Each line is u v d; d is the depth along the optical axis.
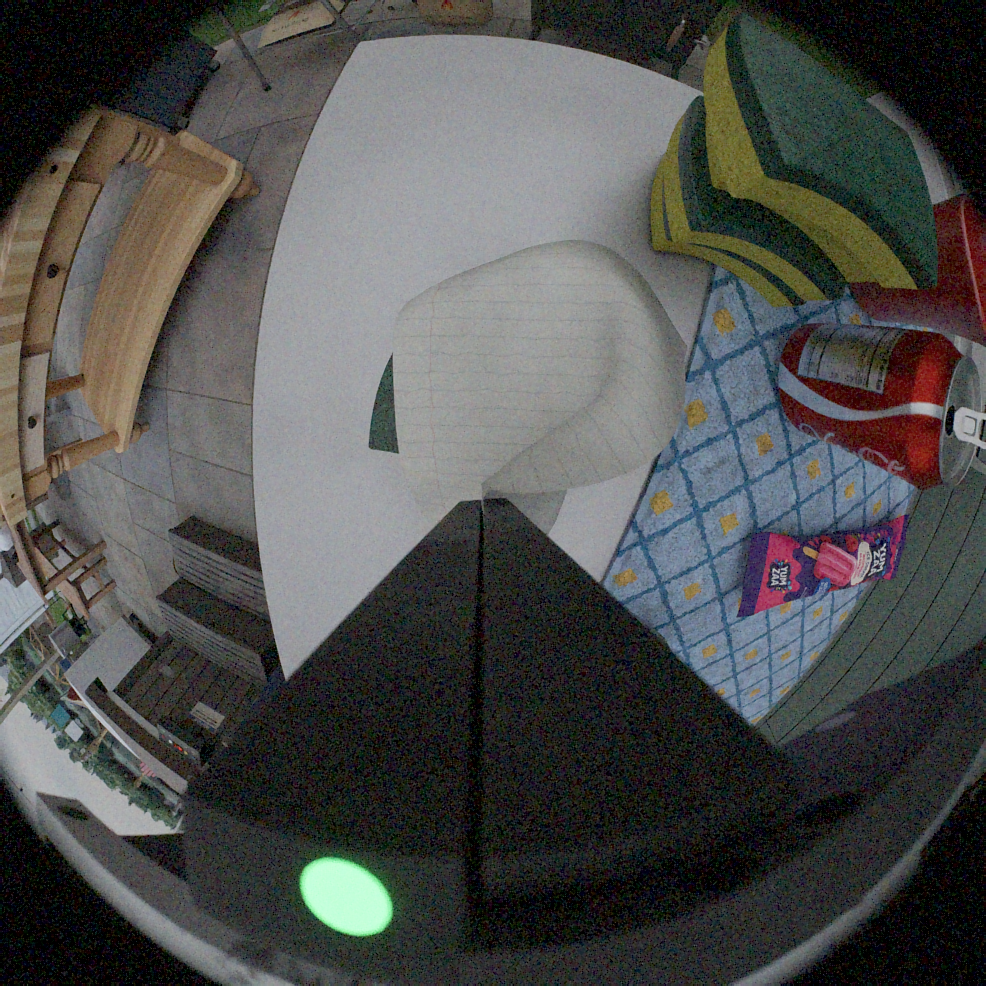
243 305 0.938
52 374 1.019
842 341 0.093
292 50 0.413
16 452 0.350
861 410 0.086
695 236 0.097
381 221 0.137
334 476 0.195
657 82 0.084
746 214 0.077
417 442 0.153
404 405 0.147
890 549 0.150
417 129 0.112
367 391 0.174
